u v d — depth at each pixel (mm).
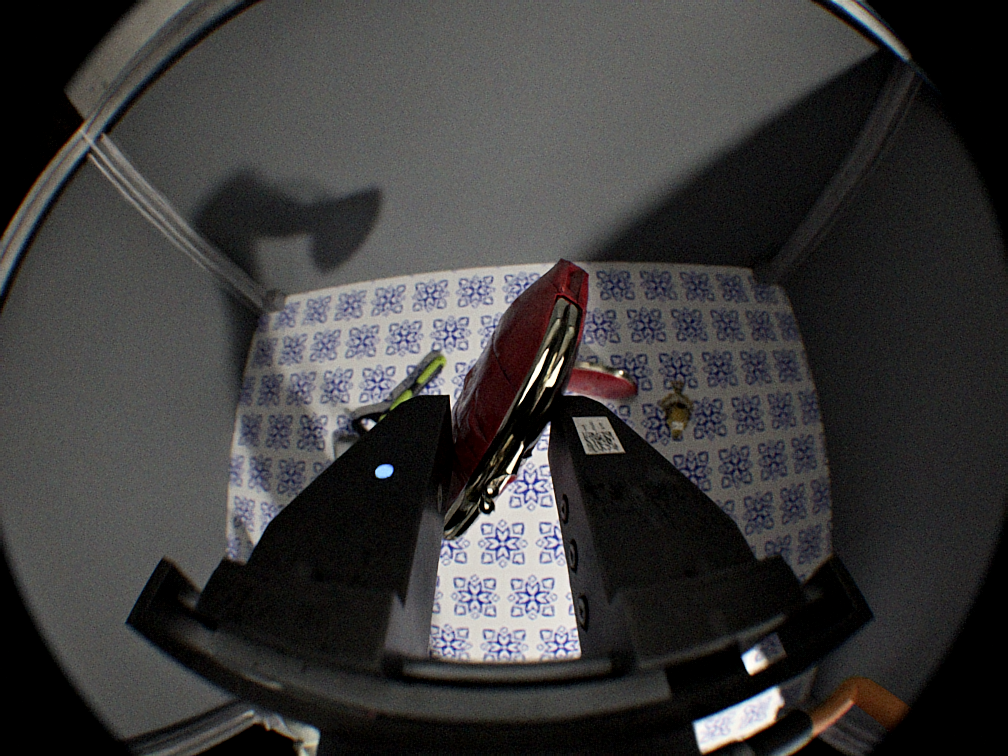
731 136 297
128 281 289
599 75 258
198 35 113
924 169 110
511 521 462
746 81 213
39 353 129
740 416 470
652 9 165
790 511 404
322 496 67
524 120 325
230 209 387
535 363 95
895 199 190
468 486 101
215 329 509
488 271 604
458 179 413
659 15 170
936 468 162
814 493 404
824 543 369
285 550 52
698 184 389
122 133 162
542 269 594
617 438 87
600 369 424
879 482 278
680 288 556
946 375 154
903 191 168
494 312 574
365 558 54
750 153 312
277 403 563
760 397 475
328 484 70
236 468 528
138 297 315
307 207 426
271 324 628
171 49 95
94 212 187
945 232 114
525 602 420
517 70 260
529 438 96
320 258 546
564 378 103
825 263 394
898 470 239
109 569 196
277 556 51
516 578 433
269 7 127
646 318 543
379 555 55
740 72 205
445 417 99
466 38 220
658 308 547
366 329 591
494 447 96
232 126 255
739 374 493
